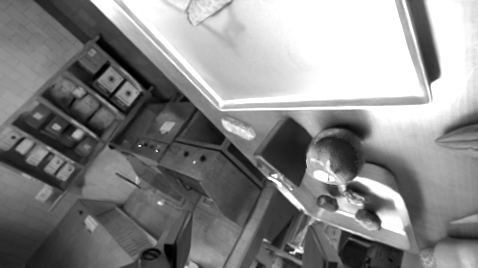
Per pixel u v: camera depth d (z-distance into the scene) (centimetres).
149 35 39.1
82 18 278.7
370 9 20.7
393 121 30.6
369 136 35.3
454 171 32.5
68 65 269.0
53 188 268.7
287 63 30.9
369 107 28.1
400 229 56.8
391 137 33.2
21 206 280.2
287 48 28.9
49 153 284.3
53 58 289.0
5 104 265.0
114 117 317.3
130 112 316.4
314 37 25.8
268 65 33.0
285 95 36.5
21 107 270.3
